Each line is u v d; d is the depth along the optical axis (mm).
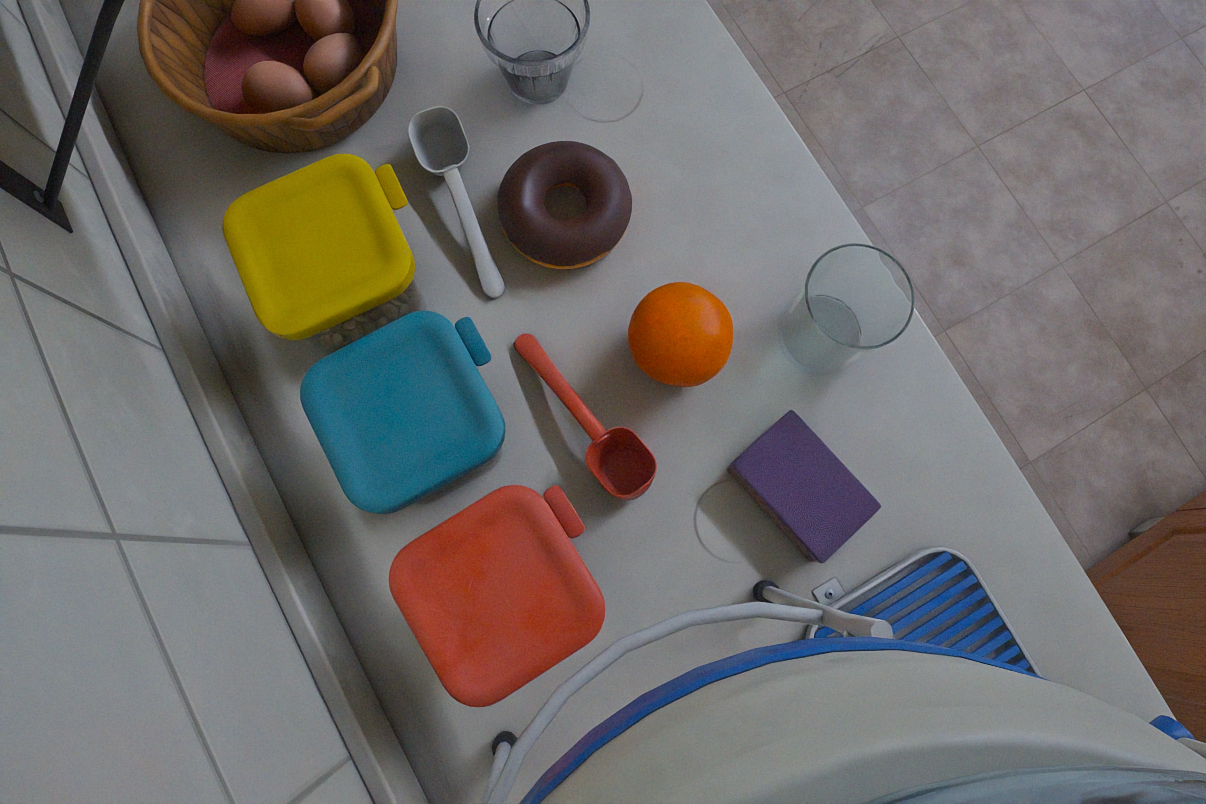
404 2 652
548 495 467
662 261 607
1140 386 1508
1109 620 556
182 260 601
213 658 378
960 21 1674
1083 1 1693
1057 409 1495
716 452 577
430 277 601
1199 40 1680
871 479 575
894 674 200
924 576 558
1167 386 1509
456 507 565
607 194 576
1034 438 1482
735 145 629
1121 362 1517
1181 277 1558
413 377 471
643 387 586
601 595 445
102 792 258
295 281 482
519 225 573
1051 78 1649
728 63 645
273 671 433
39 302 390
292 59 632
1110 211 1585
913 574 545
